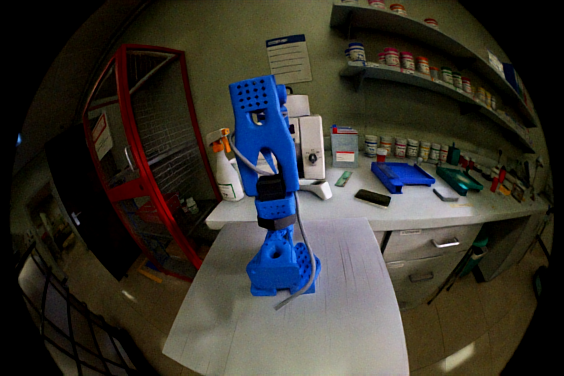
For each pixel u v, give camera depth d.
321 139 0.439
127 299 1.001
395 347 0.101
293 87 0.677
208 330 0.156
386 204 0.348
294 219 0.212
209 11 0.359
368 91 0.602
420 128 0.618
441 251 0.358
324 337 0.139
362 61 0.389
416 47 0.321
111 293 1.016
